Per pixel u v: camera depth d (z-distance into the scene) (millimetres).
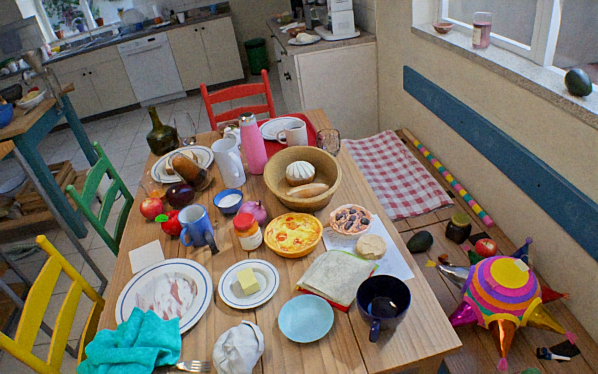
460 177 1446
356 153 1727
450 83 1344
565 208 845
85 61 3632
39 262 2098
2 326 1614
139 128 3649
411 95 1688
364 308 718
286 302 781
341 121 2279
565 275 908
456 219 1170
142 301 825
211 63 3957
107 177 2468
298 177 1100
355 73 2101
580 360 777
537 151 944
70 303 887
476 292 867
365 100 2220
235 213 1066
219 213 1077
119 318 771
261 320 750
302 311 750
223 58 3950
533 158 942
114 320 791
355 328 701
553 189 880
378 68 2101
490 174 1218
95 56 3627
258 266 863
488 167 1222
